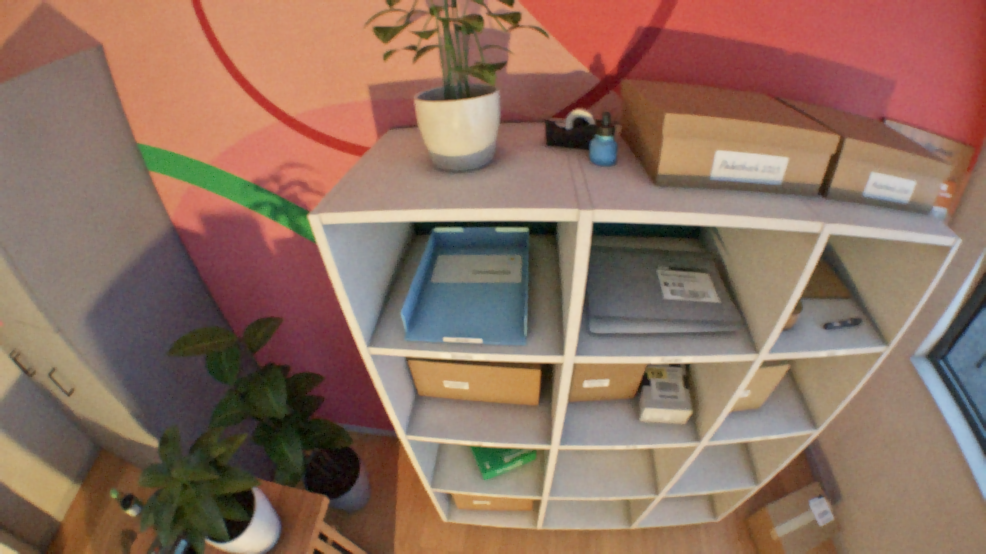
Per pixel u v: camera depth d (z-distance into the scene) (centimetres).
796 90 70.8
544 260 97.6
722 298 74.7
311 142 97.0
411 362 102.6
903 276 58.2
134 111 91.5
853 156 47.3
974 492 52.8
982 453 57.4
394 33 45.1
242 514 52.4
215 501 52.8
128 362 99.3
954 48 46.8
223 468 54.6
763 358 67.9
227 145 98.9
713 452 127.1
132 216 101.1
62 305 74.5
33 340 83.4
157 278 113.9
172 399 118.3
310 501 75.1
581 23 72.1
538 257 98.8
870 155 46.2
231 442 62.6
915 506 77.9
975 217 65.6
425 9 73.5
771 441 109.8
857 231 47.1
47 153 65.4
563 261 80.1
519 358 74.9
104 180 87.8
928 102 59.4
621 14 69.4
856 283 75.2
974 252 67.0
